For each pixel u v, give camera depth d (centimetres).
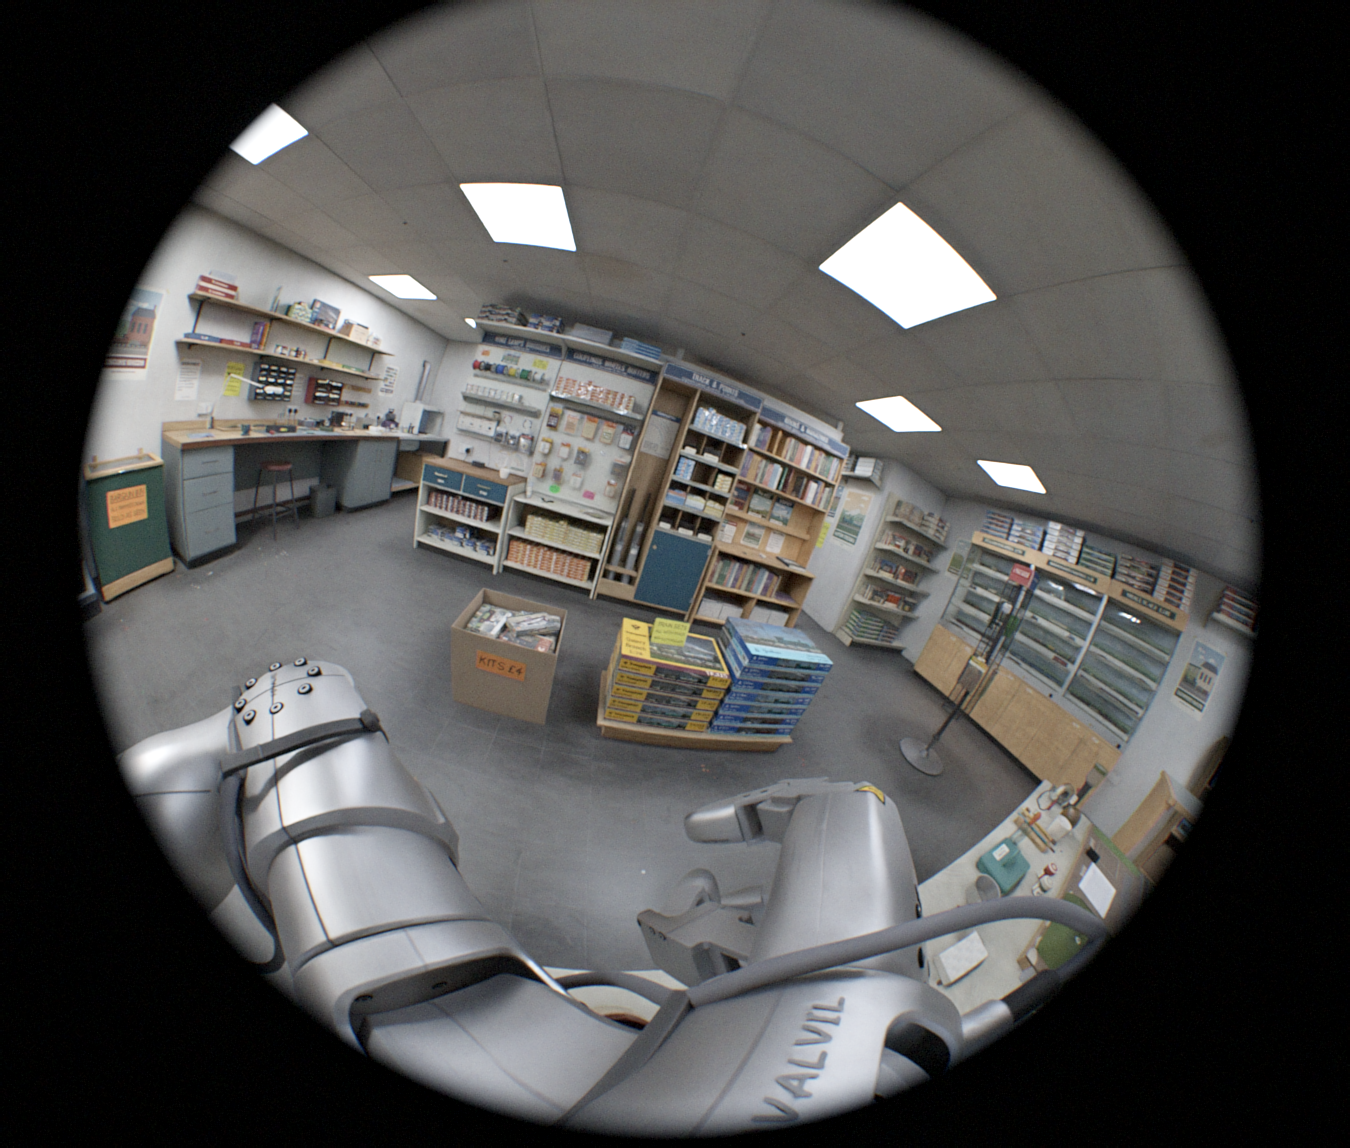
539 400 257.7
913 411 197.0
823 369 205.9
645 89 30.9
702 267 132.9
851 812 6.5
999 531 247.3
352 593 145.6
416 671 123.5
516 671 120.0
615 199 88.9
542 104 34.0
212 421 65.9
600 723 131.2
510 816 80.7
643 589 281.2
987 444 169.9
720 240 106.4
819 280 111.1
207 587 60.2
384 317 222.8
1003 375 95.6
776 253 103.7
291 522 166.8
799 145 43.0
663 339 254.9
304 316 113.1
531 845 73.0
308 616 107.4
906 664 344.2
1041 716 141.3
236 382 78.8
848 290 108.6
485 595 148.4
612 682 136.1
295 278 87.0
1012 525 236.3
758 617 305.8
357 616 132.1
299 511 188.4
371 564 183.7
